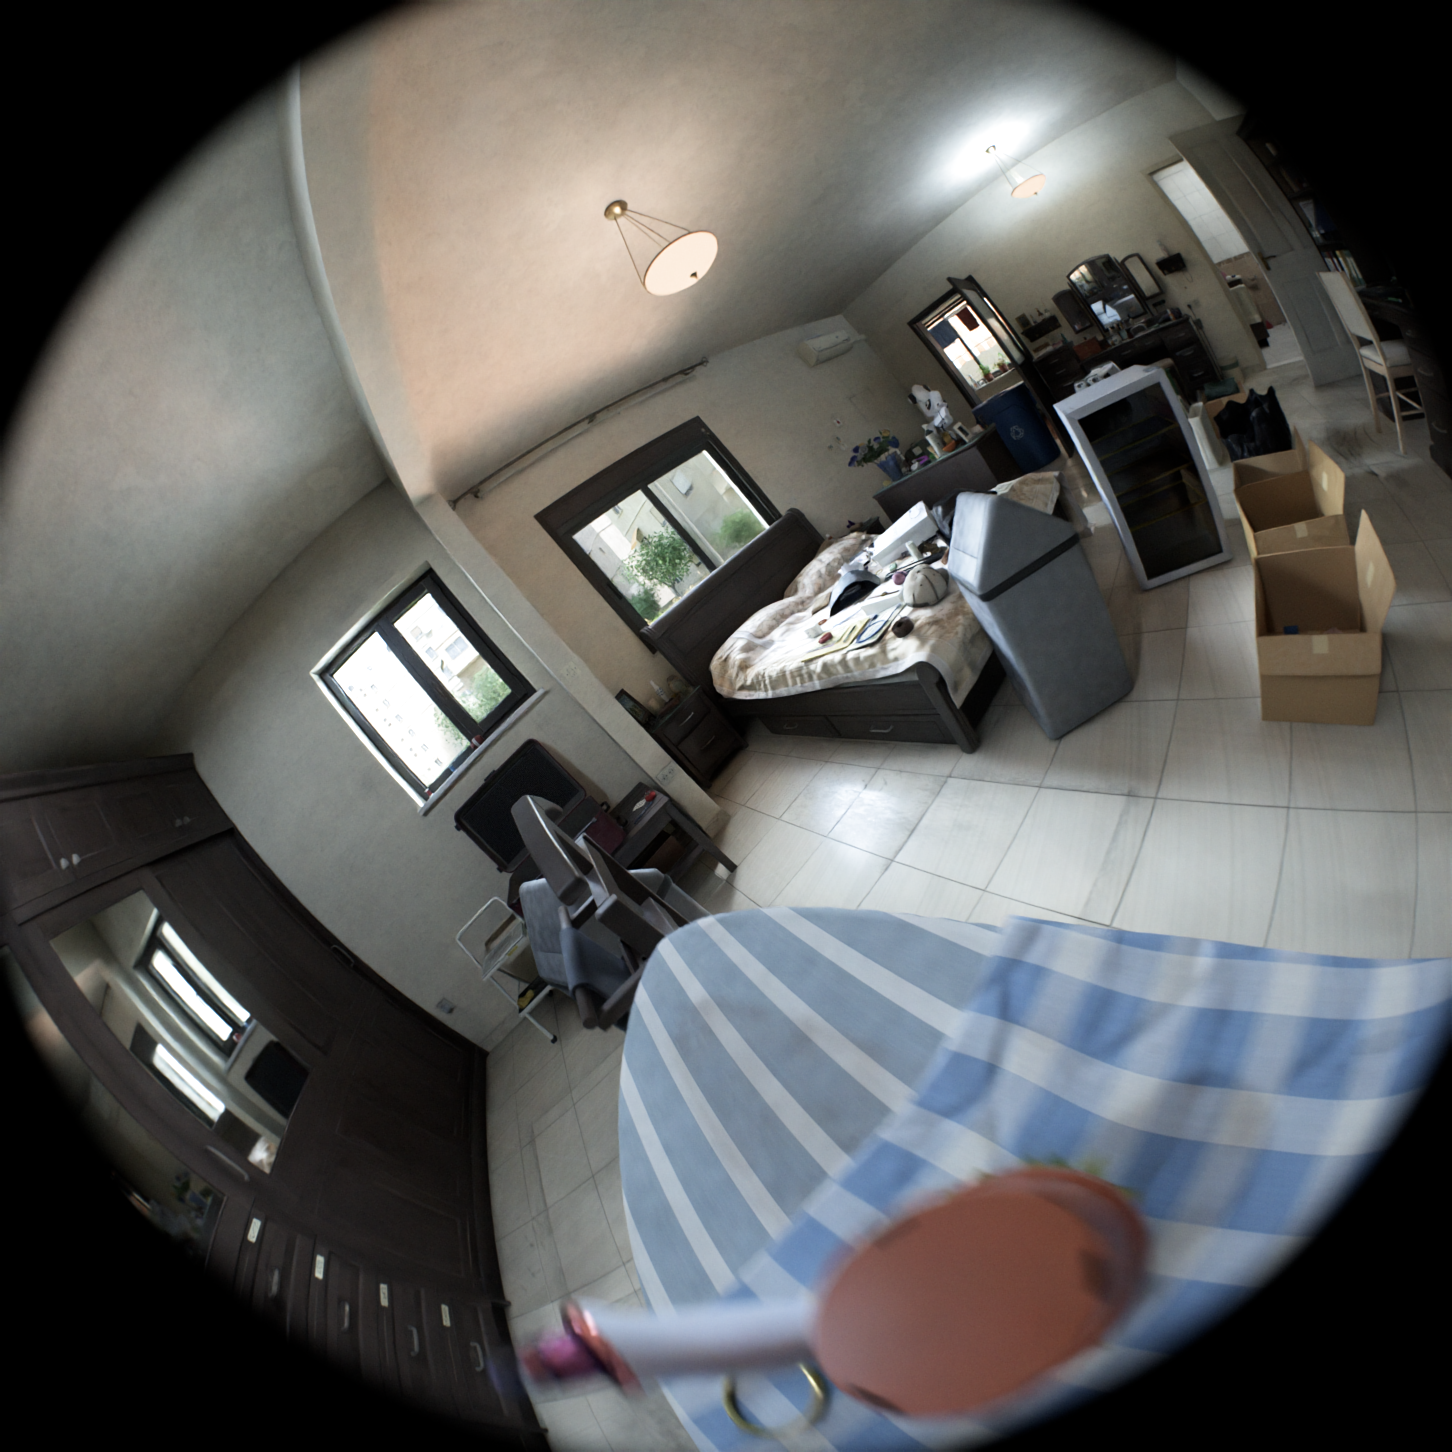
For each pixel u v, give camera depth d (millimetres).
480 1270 559
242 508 1075
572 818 2219
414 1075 1389
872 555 2840
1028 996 181
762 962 338
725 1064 268
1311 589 630
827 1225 129
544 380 2288
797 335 4126
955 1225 54
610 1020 517
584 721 2406
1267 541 753
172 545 788
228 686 1477
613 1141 1098
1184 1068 92
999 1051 167
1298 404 1038
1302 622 707
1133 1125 89
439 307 1152
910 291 3671
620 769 2484
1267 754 684
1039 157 1468
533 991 1829
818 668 2130
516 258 1181
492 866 2151
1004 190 2018
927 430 2908
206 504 859
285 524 1420
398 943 1870
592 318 1993
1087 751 1230
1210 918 591
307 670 1727
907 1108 171
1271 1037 66
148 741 1121
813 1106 204
